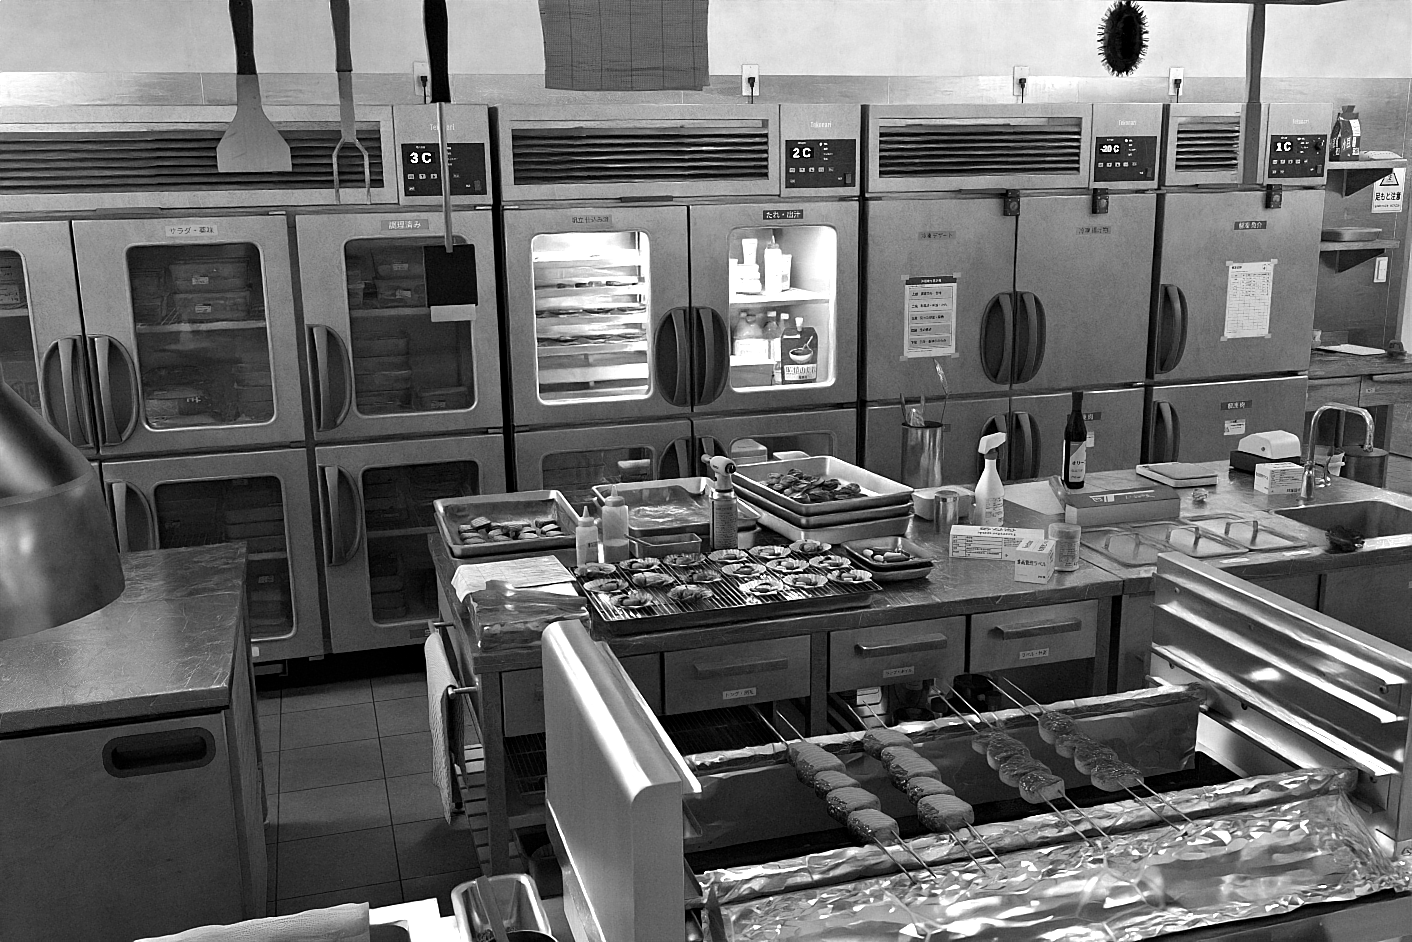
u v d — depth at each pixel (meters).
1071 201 4.928
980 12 5.561
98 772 2.480
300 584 4.394
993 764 1.562
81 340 4.032
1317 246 5.293
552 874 2.871
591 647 1.540
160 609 2.948
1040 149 4.861
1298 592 3.259
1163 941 1.356
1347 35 6.110
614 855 1.288
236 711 2.652
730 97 5.326
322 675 4.692
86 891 2.521
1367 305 6.472
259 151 1.698
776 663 2.807
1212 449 5.355
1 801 2.440
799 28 5.349
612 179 4.423
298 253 4.173
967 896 1.381
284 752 4.076
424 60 4.956
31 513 0.826
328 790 3.822
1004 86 5.664
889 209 4.722
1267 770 1.687
